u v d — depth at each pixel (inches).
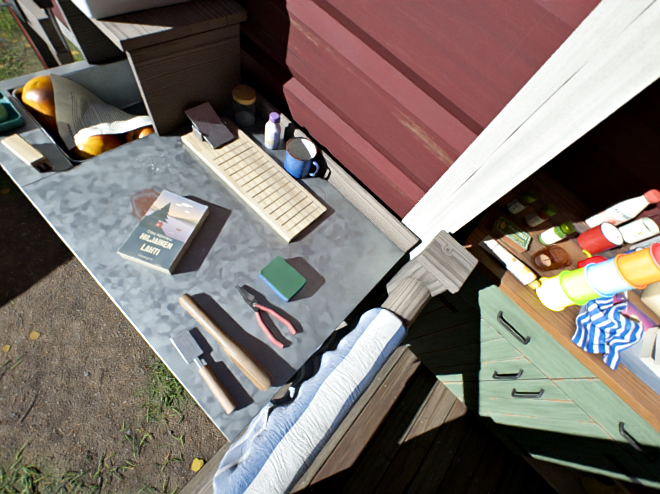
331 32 25.04
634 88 14.37
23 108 28.95
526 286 33.26
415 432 56.49
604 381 31.35
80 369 48.10
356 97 26.74
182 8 25.98
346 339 25.88
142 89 26.35
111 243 25.31
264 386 22.28
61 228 24.84
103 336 50.73
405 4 19.64
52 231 56.29
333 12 23.94
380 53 23.53
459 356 49.26
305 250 29.66
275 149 34.57
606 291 27.52
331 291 28.40
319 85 28.87
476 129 21.74
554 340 33.69
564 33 15.40
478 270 35.24
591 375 33.06
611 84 14.82
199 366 22.46
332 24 24.83
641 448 34.36
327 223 31.77
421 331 52.88
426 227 29.28
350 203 33.78
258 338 24.86
